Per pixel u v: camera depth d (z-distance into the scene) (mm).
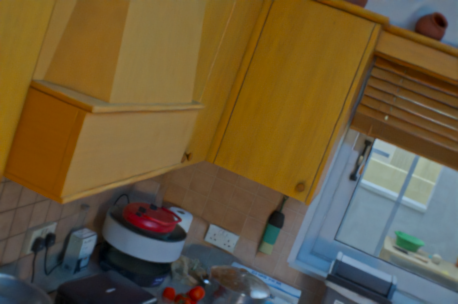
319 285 2715
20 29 973
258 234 2771
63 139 1060
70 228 2308
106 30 1114
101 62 1116
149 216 2330
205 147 2372
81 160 1096
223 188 2796
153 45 1268
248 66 2371
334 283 2403
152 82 1305
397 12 2530
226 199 2797
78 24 1105
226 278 2418
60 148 1063
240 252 2801
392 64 2499
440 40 2427
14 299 1816
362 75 2333
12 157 1091
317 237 2778
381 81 2519
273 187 2382
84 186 1152
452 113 2441
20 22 966
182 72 1475
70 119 1053
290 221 2725
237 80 2386
